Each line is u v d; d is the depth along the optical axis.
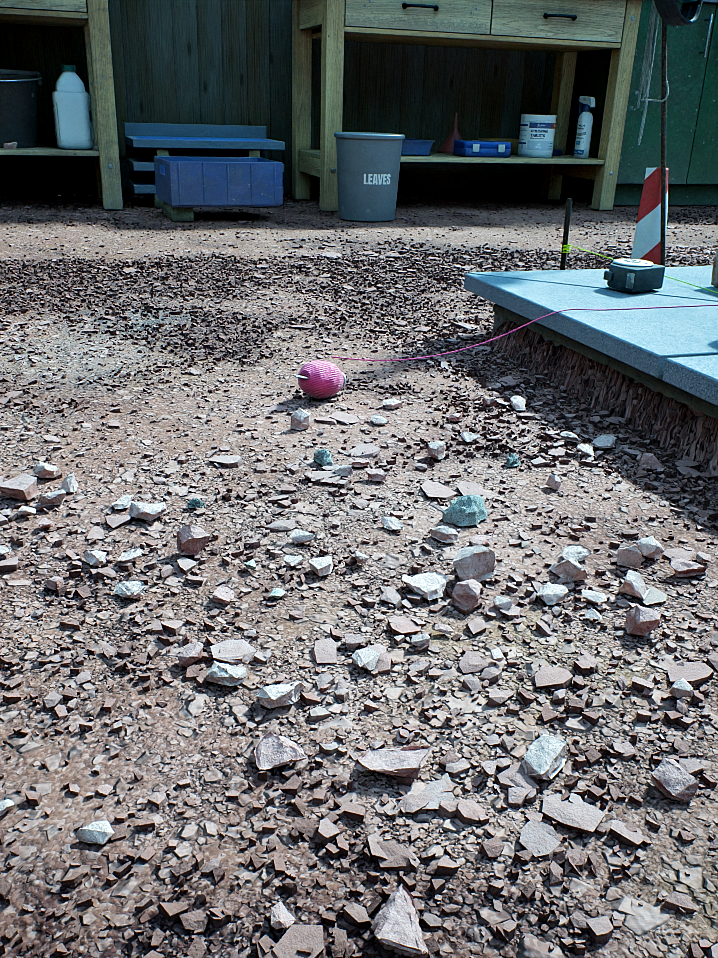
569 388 1.339
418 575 0.780
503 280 1.577
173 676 0.651
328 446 1.098
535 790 0.546
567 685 0.654
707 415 1.109
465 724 0.611
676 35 3.809
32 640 0.685
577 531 0.888
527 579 0.799
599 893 0.483
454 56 4.064
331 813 0.523
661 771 0.552
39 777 0.551
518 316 1.533
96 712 0.613
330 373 1.239
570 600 0.772
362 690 0.644
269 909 0.466
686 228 3.352
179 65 3.726
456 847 0.511
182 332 1.604
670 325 1.278
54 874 0.482
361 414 1.212
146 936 0.448
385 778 0.561
